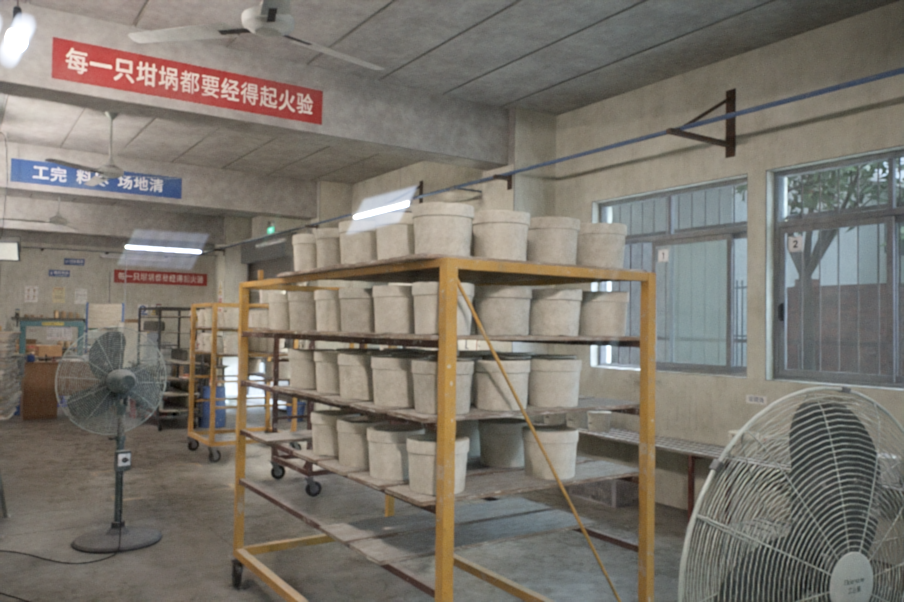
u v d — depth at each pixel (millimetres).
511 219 2425
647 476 2635
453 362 2183
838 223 4676
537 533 2776
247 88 5287
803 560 1395
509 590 3261
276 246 12105
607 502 5565
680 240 5696
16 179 8125
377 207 7563
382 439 2488
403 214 2502
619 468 2757
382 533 2727
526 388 2470
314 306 3151
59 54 4628
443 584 2152
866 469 1563
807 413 1516
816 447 1525
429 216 2297
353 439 2704
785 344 4962
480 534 2733
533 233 2585
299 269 3181
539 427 2680
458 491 2308
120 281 14659
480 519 2951
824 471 1532
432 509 2217
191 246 15427
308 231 10249
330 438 2918
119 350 4614
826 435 1532
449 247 2294
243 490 3728
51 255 13999
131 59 4861
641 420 2663
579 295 2586
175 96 5011
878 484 1571
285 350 7338
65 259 14127
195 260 15468
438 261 2228
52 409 9991
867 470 1491
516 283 3292
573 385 2566
